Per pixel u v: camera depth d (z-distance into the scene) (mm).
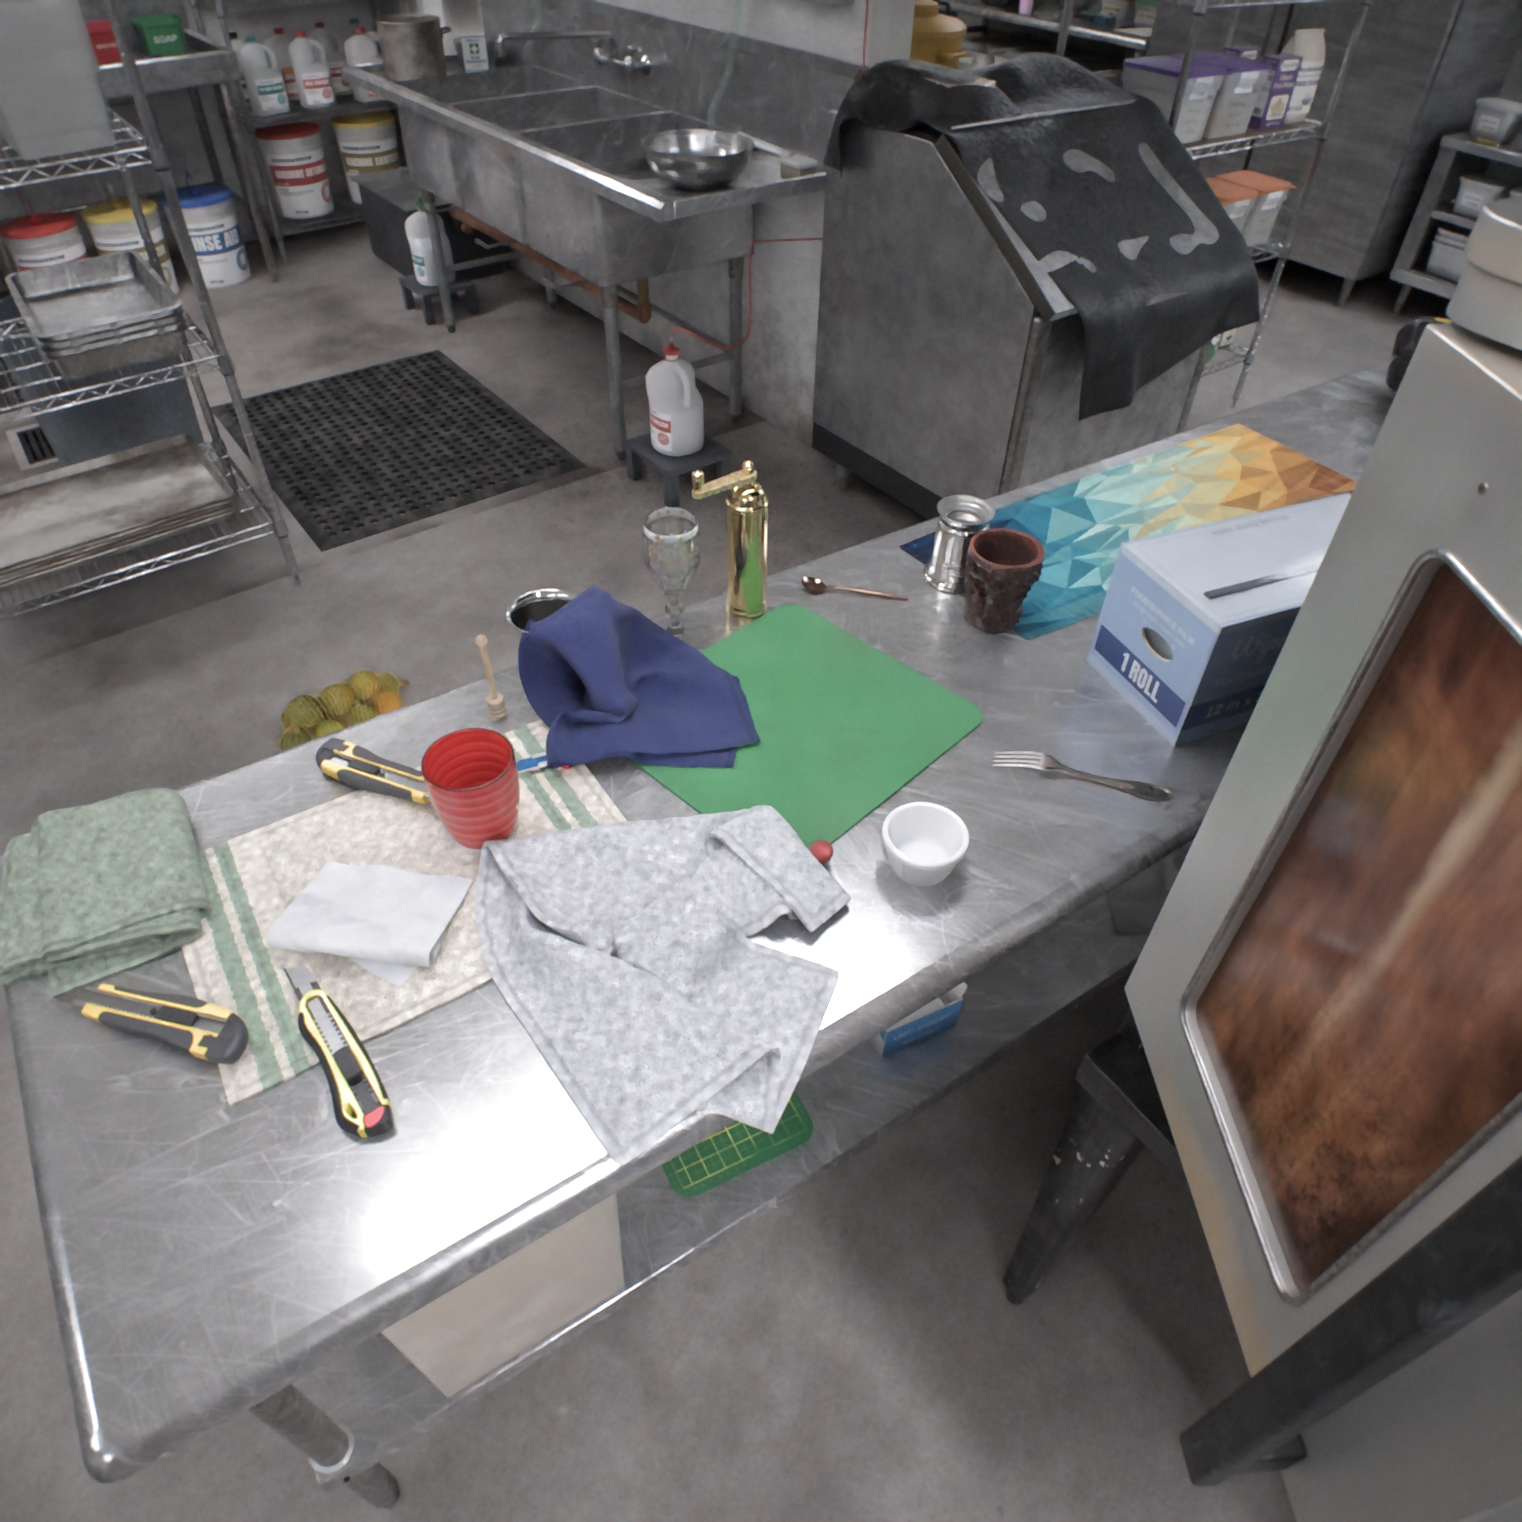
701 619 1275
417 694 2533
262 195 4961
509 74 3801
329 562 2948
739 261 3249
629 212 2903
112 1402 641
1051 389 2525
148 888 906
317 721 2356
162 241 4338
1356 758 636
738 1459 1382
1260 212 4761
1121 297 2406
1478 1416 509
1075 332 2454
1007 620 1261
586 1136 786
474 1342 1129
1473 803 533
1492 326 514
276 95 4401
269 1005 857
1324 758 660
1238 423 1727
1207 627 1031
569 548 3028
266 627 2718
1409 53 4006
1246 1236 755
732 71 2984
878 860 997
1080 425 2692
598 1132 785
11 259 4479
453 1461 1369
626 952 878
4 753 2345
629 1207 1367
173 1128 779
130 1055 823
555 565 2961
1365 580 610
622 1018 836
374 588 2858
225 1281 699
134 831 955
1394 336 4493
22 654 2613
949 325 2575
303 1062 820
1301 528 1157
